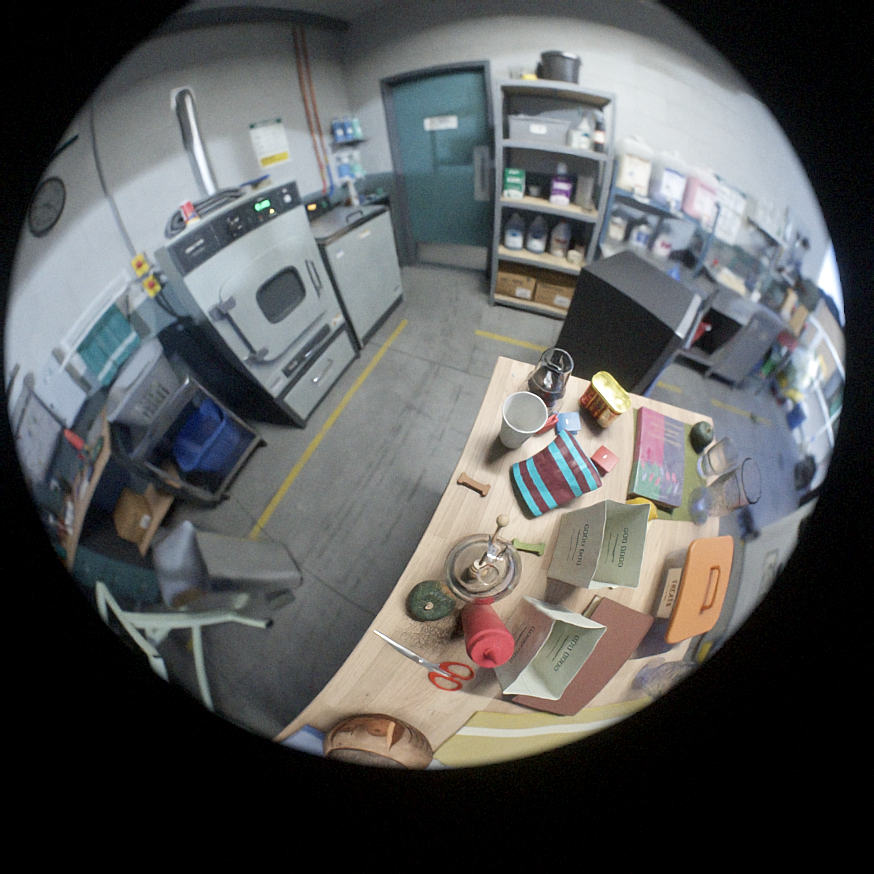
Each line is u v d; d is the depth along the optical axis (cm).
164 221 75.3
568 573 21.2
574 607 20.1
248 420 150.1
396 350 184.9
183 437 102.7
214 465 103.2
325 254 127.3
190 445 106.4
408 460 125.9
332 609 68.7
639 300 75.5
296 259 104.1
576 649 10.1
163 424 66.7
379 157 189.9
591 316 101.1
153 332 88.2
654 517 23.3
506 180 134.9
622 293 80.3
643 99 59.4
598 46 44.3
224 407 100.2
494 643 11.8
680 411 39.7
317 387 148.4
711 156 51.6
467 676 14.0
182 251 55.6
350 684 12.3
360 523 102.7
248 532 94.0
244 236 78.5
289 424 146.7
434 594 23.8
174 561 32.9
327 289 134.5
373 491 114.8
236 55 44.5
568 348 124.1
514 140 108.0
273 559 72.7
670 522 24.2
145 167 47.2
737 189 48.8
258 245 86.2
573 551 23.7
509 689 7.2
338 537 97.1
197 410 112.7
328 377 156.3
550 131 97.7
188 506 98.0
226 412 102.1
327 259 129.7
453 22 68.1
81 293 35.7
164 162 56.9
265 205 80.8
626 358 89.3
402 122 162.8
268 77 77.7
